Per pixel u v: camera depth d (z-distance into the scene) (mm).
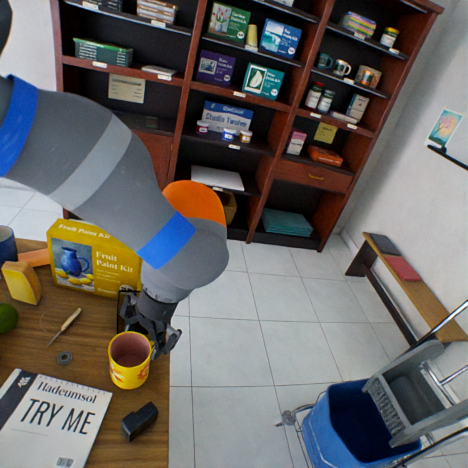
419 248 2049
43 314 671
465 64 1805
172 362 1462
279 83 1841
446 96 1924
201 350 1568
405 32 1822
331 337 1885
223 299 1919
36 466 441
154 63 1868
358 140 2256
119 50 1531
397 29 1899
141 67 1712
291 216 2685
